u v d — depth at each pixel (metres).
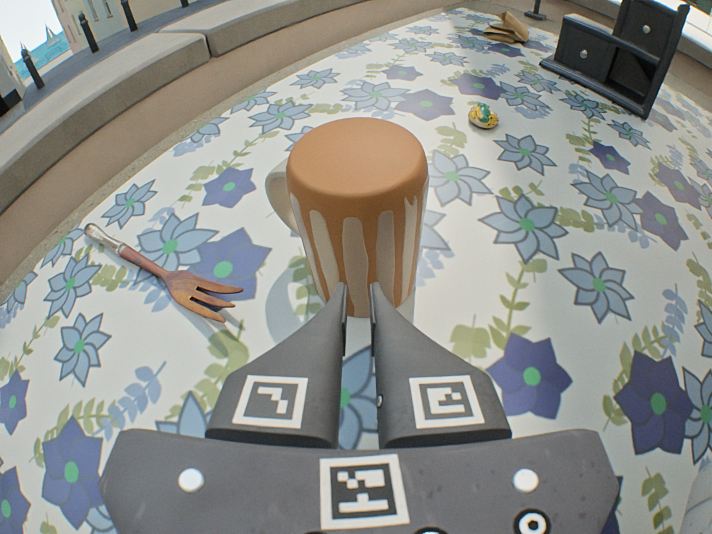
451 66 0.515
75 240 0.333
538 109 0.429
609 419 0.194
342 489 0.060
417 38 0.609
